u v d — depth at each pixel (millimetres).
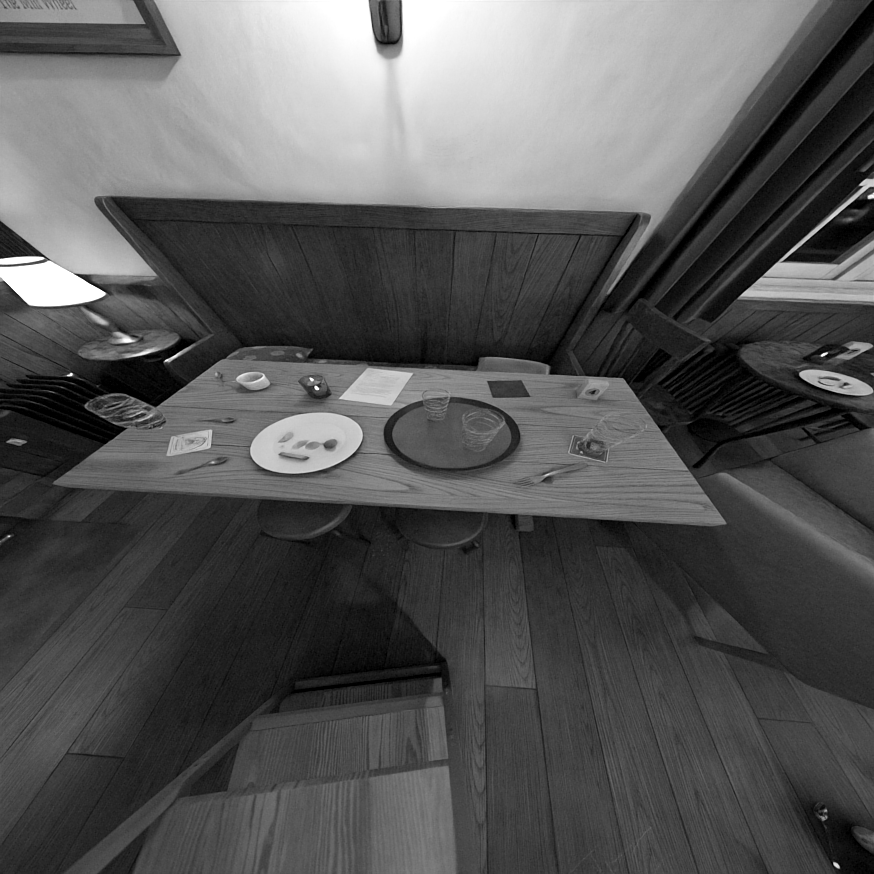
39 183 845
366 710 633
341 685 824
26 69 639
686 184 757
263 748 589
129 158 777
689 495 583
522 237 874
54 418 1002
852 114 572
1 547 1092
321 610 962
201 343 1185
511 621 950
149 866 385
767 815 671
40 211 918
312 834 407
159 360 1334
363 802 428
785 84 559
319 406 775
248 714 776
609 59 579
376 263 979
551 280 999
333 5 541
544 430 722
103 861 337
